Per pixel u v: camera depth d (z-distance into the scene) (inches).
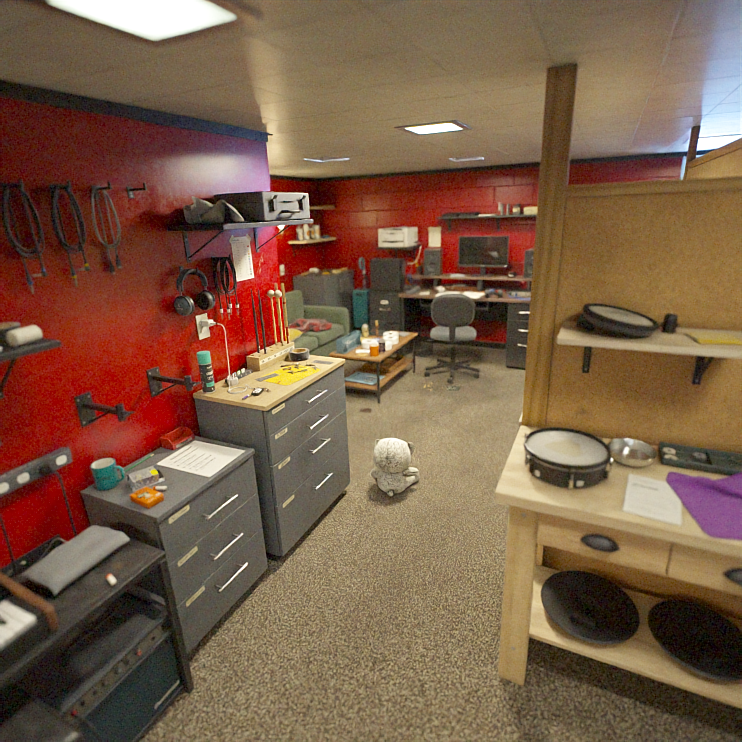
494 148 138.39
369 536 96.72
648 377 63.81
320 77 58.32
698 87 71.22
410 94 68.79
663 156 171.11
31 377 60.98
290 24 41.58
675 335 57.02
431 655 70.52
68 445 66.35
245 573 80.31
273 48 47.43
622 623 63.73
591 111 87.08
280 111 76.93
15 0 35.16
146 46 45.59
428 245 219.47
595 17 42.56
